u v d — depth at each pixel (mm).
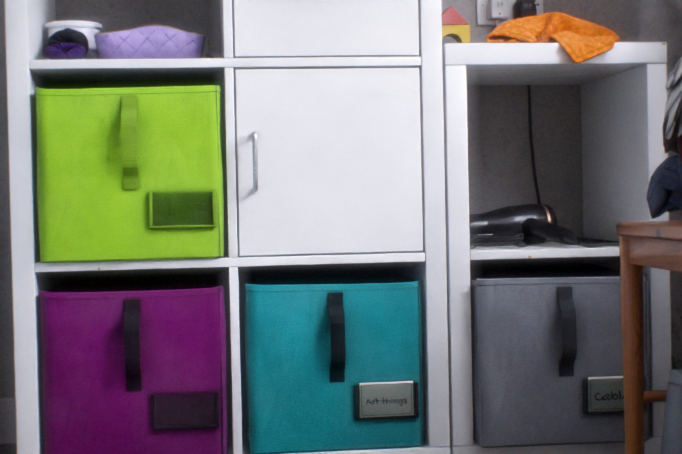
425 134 2124
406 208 2125
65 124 2041
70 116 2042
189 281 2417
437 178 2128
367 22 2111
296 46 2098
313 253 2108
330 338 2112
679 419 1760
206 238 2076
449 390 2159
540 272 2474
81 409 2056
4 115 2441
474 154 2551
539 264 2571
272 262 2099
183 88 2066
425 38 2121
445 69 2127
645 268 2198
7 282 2447
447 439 2138
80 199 2044
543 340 2120
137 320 2046
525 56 2141
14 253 2048
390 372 2125
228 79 2085
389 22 2116
